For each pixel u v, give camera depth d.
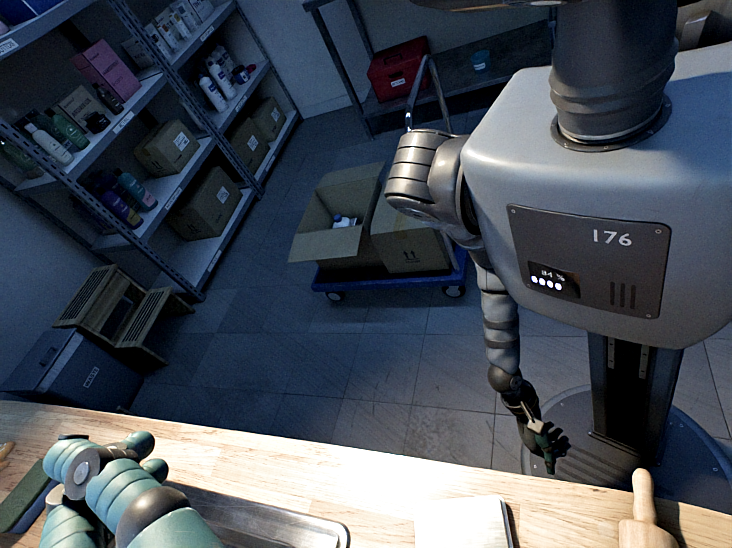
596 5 0.250
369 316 1.958
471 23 2.722
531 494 0.479
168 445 0.742
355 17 2.791
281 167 3.237
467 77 2.517
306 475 0.603
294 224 2.689
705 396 1.254
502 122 0.385
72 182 1.945
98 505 0.146
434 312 1.821
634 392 0.833
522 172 0.342
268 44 3.177
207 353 2.262
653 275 0.344
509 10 2.613
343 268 1.970
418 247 1.650
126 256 2.606
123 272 2.568
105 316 2.226
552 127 0.351
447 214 0.448
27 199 2.154
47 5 2.014
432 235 1.580
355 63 3.123
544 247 0.389
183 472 0.694
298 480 0.603
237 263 2.676
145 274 2.710
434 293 1.885
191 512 0.142
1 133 1.758
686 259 0.320
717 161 0.270
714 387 1.259
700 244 0.305
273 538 0.565
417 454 1.484
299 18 2.969
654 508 0.412
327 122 3.386
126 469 0.154
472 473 0.517
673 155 0.286
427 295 1.894
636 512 0.413
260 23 3.067
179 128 2.558
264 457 0.649
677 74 0.332
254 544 0.690
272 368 2.007
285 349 2.048
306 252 1.762
